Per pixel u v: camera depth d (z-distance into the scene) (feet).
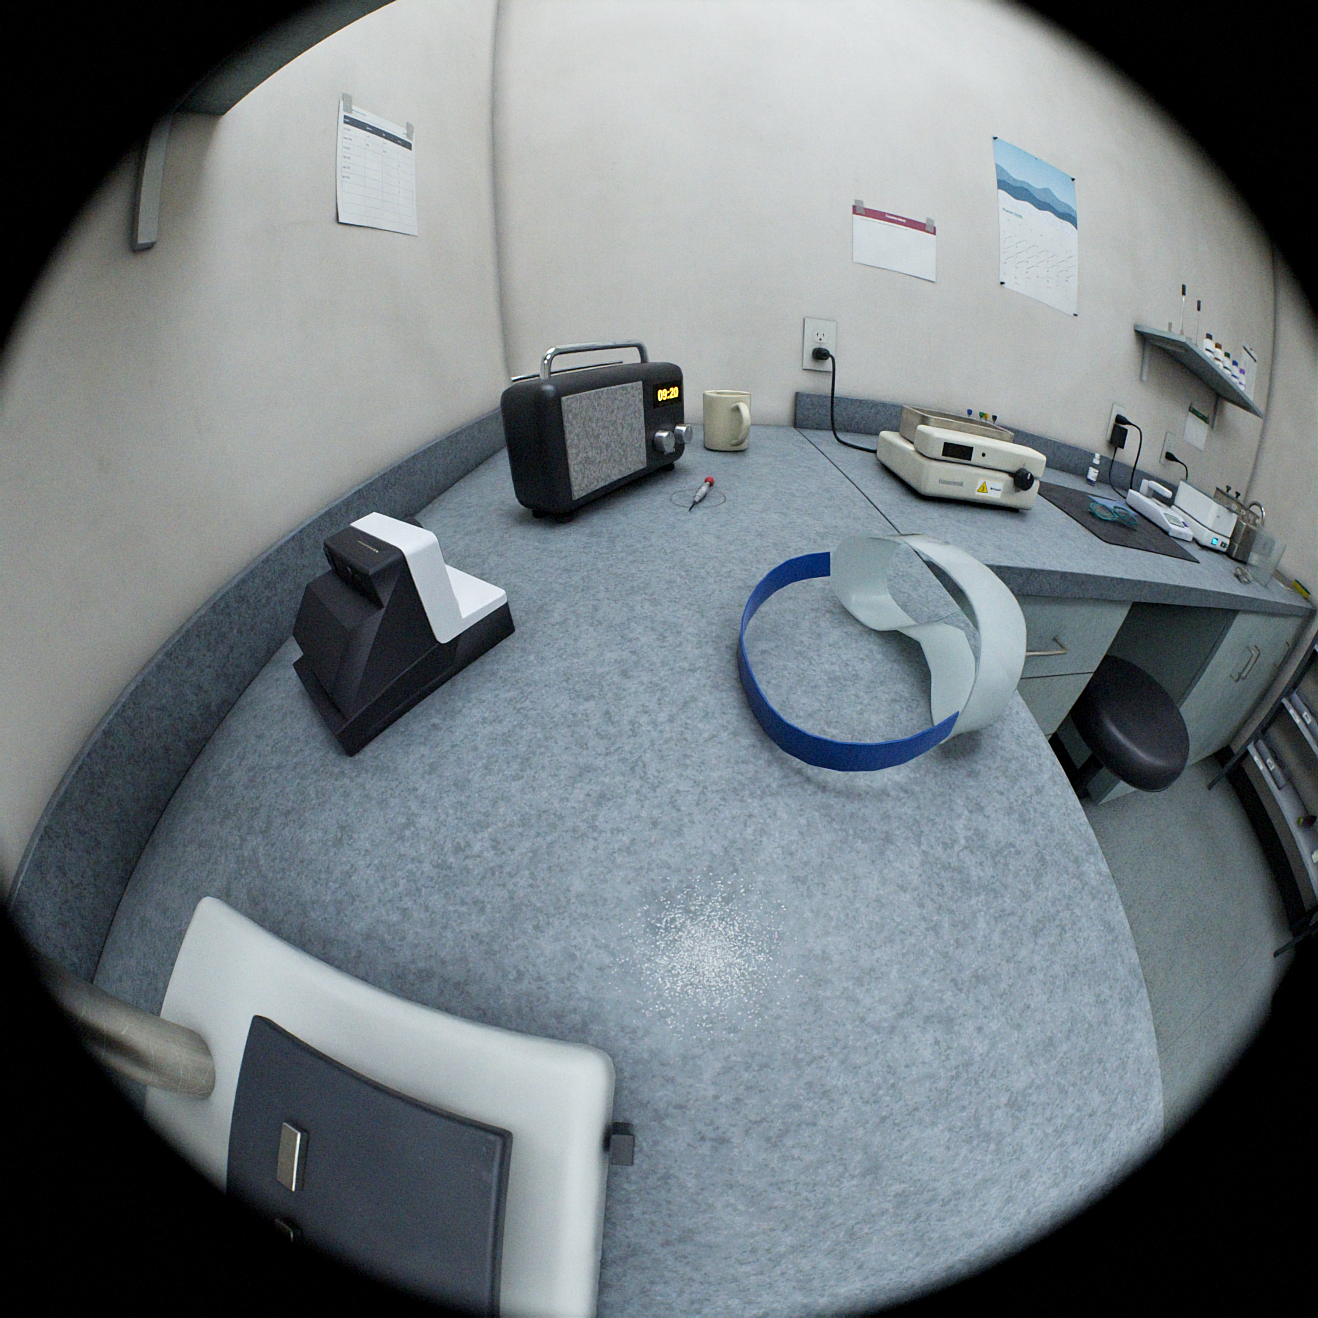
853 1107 0.251
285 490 1.002
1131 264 1.283
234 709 0.765
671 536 1.377
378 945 0.416
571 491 1.408
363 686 0.692
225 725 0.718
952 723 0.566
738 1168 0.205
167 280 0.307
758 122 1.459
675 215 1.978
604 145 1.625
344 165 0.666
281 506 0.995
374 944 0.416
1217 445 1.909
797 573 0.992
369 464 1.427
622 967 0.435
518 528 1.494
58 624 0.251
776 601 1.067
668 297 2.354
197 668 0.656
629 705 0.809
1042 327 2.017
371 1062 0.211
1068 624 1.419
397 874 0.515
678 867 0.552
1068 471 2.651
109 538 0.389
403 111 0.730
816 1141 0.222
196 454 0.624
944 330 2.253
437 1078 0.218
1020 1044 0.245
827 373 2.598
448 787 0.655
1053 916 0.379
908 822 0.571
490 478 2.057
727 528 1.416
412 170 1.029
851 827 0.580
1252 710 1.980
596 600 1.096
